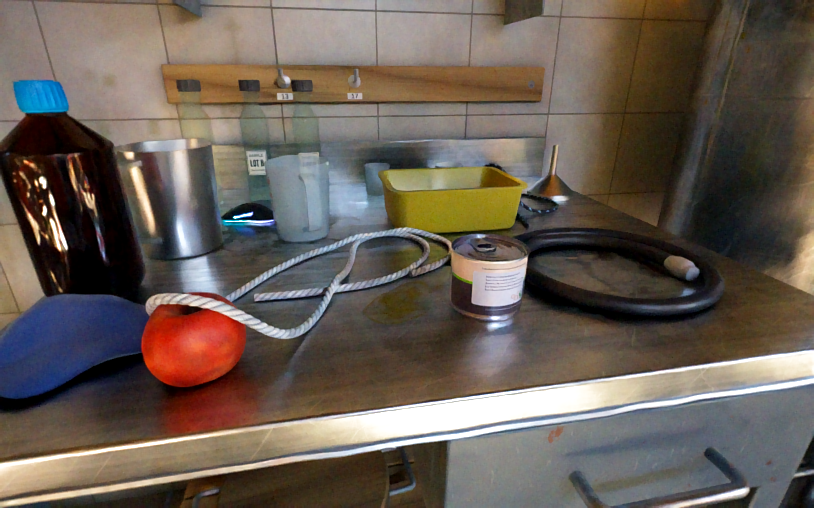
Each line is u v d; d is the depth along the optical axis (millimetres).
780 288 471
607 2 917
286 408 298
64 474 268
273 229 651
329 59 855
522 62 930
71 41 764
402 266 524
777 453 409
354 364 344
